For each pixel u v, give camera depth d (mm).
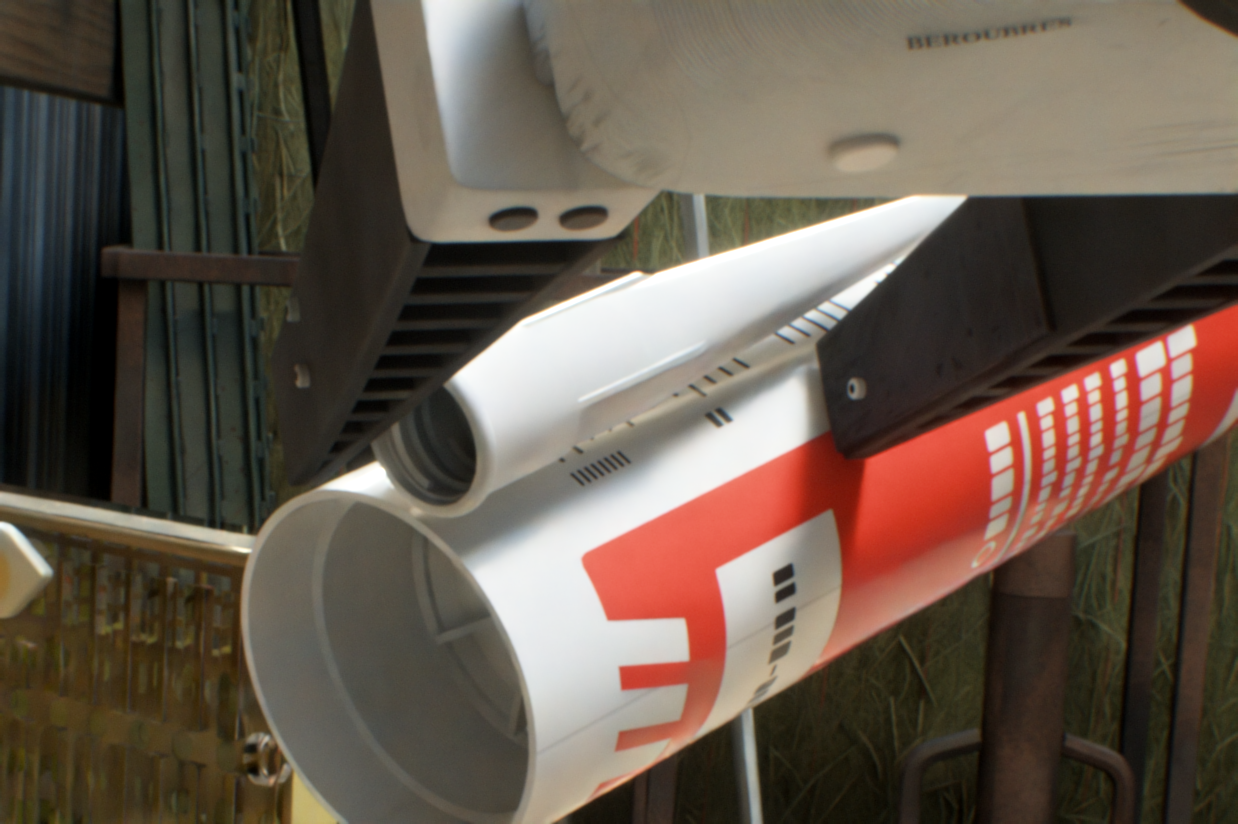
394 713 410
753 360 409
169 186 2866
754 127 260
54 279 4139
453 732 412
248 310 2882
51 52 2420
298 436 369
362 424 358
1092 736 3634
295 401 369
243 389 2894
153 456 2903
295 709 404
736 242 3451
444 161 276
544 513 376
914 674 3589
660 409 396
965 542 426
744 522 392
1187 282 338
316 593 404
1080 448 440
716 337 386
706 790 3689
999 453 426
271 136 3474
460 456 374
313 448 361
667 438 392
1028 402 430
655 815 2890
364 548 406
